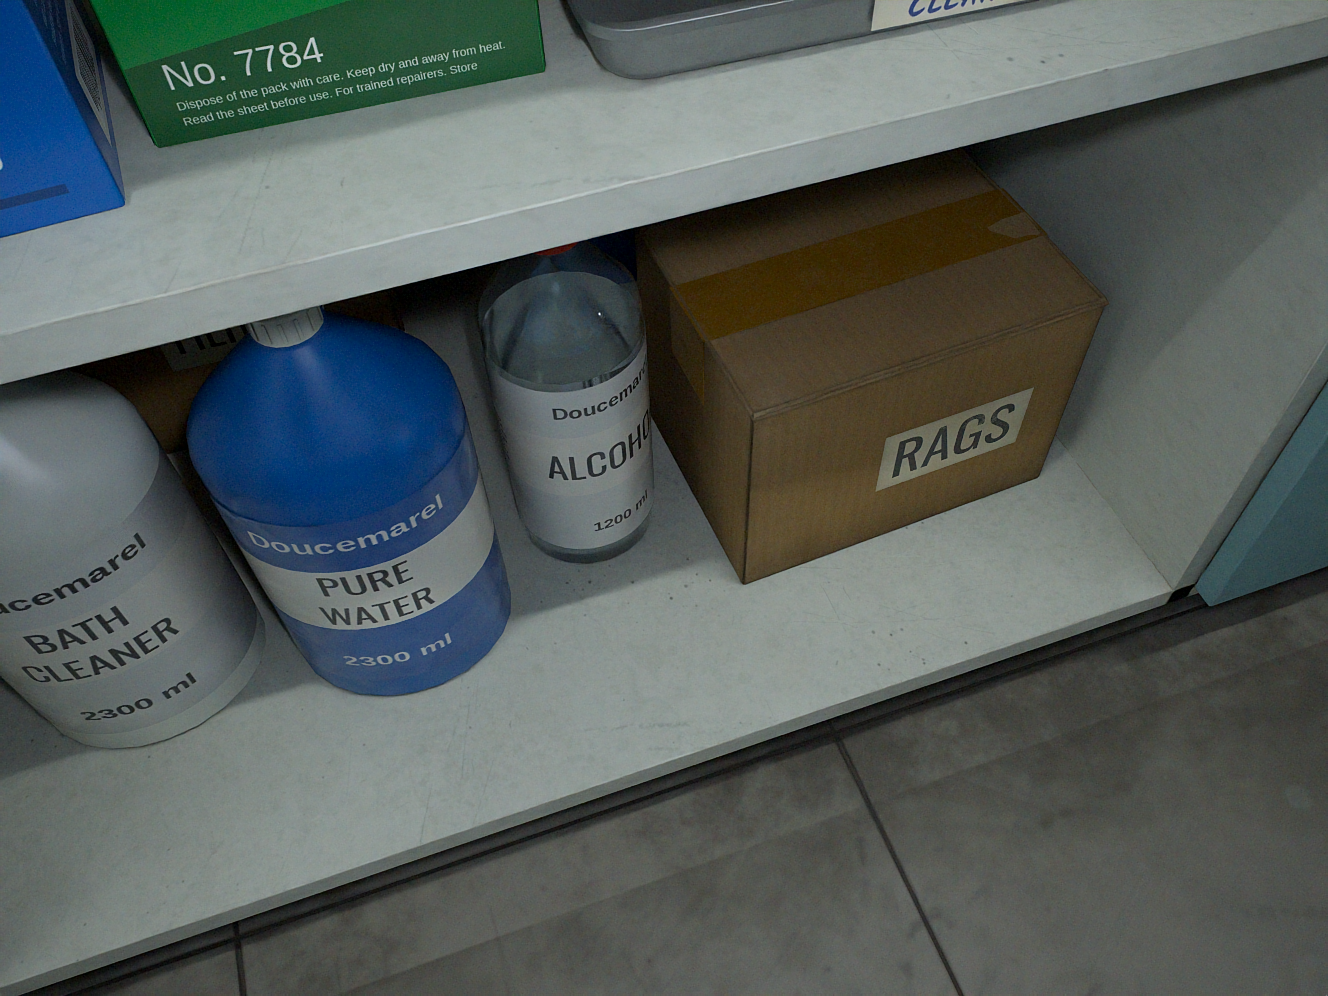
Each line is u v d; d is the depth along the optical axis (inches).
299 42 13.66
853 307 24.49
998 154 29.16
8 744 25.63
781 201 26.80
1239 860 27.43
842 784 28.92
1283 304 21.26
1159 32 15.14
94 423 20.21
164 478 21.75
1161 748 29.26
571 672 26.34
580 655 26.61
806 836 28.11
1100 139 25.05
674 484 29.67
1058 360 25.44
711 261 25.58
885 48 15.10
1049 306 24.34
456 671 26.01
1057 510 28.79
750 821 28.39
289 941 26.94
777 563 27.41
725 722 25.44
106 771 25.15
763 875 27.55
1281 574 26.87
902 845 27.90
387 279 13.37
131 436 20.74
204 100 13.85
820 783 28.95
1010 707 30.10
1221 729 29.53
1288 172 20.26
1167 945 26.27
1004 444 27.30
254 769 25.08
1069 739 29.49
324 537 20.84
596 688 26.06
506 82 14.87
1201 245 22.93
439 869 27.96
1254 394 22.68
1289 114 19.87
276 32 13.48
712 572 27.94
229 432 19.76
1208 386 23.93
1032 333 24.21
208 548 23.70
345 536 20.92
